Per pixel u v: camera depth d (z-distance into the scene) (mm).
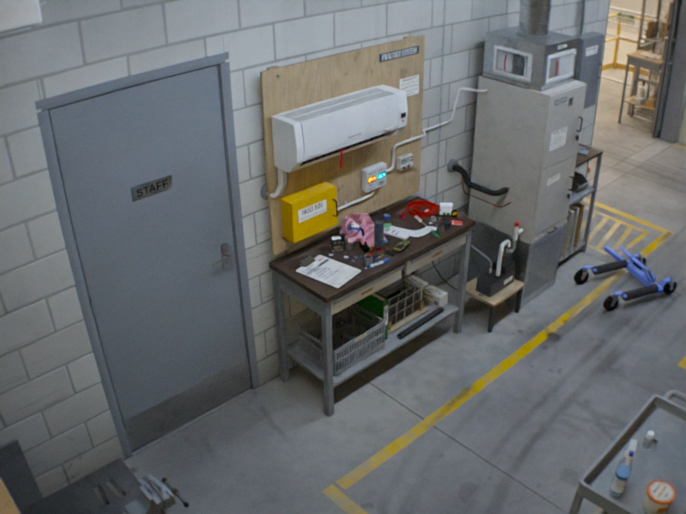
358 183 4051
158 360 3593
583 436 3781
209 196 3426
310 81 3493
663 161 7349
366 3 3618
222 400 4057
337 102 3582
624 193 6600
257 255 3792
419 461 3669
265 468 3633
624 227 5978
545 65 4060
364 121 3589
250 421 3953
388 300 4126
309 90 3512
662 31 7986
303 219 3709
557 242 5015
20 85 2517
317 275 3696
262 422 3946
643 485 2492
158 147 3108
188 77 3071
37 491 3130
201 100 3171
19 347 2950
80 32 2608
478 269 5090
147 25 2805
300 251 3928
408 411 4018
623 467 2455
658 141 7902
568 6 5036
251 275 3817
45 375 3102
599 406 3993
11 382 2980
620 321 4744
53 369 3126
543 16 4094
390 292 4803
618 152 7555
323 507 3398
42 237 2842
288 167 3451
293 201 3635
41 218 2806
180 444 3780
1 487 1332
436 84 4290
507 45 4185
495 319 4805
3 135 2547
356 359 4055
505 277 4647
